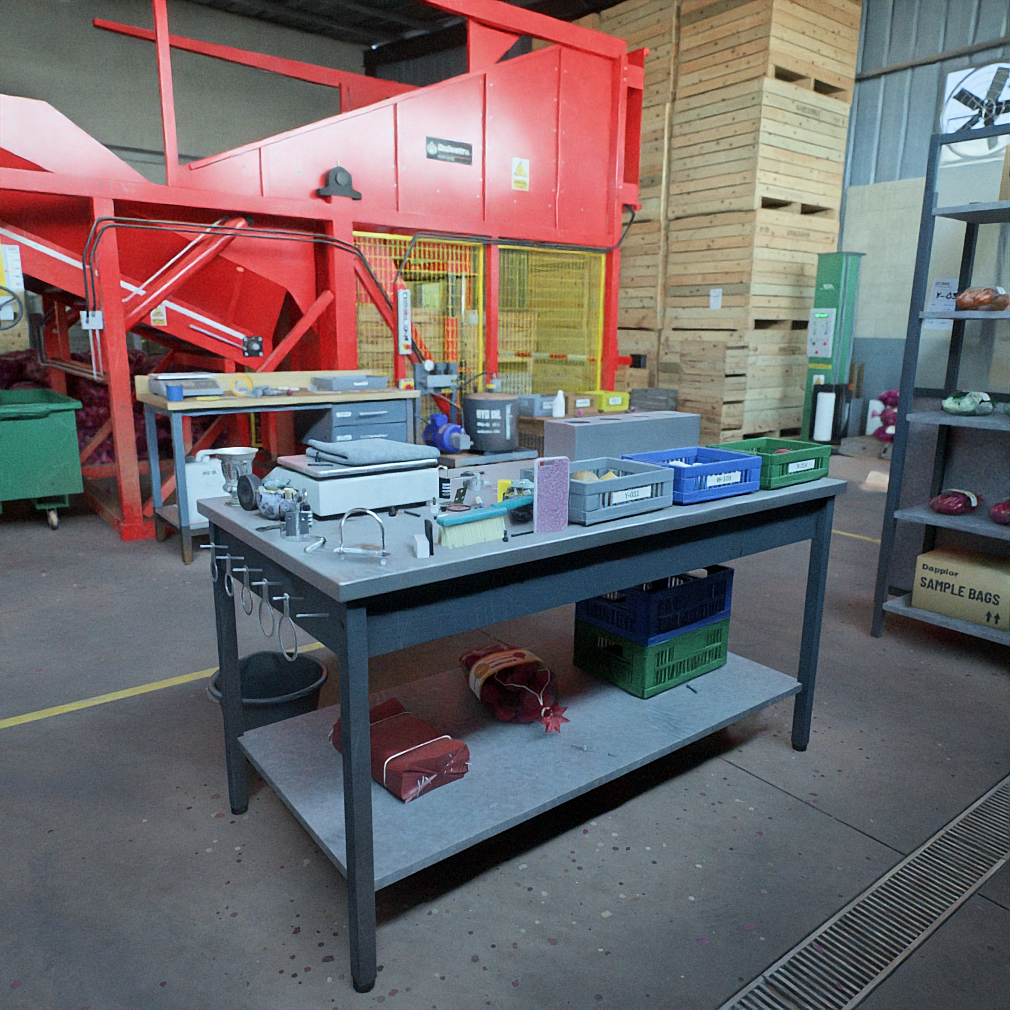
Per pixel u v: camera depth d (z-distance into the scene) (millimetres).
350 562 1442
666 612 2277
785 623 3521
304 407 4507
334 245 5117
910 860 1958
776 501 2073
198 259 4757
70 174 4388
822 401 8274
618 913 1768
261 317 5411
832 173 8875
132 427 4598
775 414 9066
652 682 2290
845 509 5768
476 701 2274
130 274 4952
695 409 8495
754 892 1840
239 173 4789
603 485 1715
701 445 8498
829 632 3423
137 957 1629
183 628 3377
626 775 2313
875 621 3361
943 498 3206
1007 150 2820
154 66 14734
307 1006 1518
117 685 2842
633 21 9132
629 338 9834
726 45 8229
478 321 6075
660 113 8936
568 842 2009
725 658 2517
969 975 1610
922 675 3008
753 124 8052
